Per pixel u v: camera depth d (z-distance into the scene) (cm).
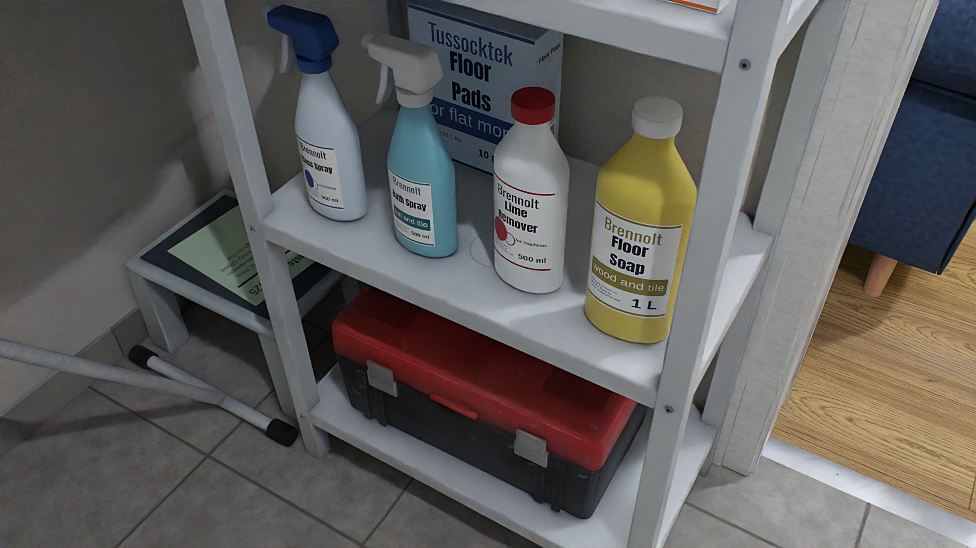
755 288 100.4
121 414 137.2
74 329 135.7
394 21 106.5
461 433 110.3
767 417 117.3
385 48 78.4
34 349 101.1
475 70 94.4
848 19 79.2
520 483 110.9
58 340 133.7
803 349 126.8
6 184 116.7
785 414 135.8
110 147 129.3
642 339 82.2
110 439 133.7
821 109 85.9
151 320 141.9
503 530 121.2
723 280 89.5
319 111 87.9
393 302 112.8
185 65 136.3
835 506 123.6
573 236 95.0
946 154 126.8
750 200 98.6
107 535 121.5
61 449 132.4
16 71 112.3
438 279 90.0
